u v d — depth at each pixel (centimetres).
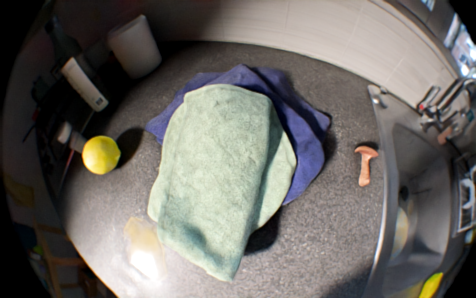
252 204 13.0
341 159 19.6
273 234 15.7
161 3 24.0
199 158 13.6
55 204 13.6
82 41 32.3
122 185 17.8
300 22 24.3
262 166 14.5
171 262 13.7
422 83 18.8
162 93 25.6
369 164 19.1
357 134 21.5
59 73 31.2
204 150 13.6
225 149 13.4
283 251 14.7
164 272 12.9
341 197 17.3
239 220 12.1
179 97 20.8
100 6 18.8
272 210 13.9
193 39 34.5
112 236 14.1
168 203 11.9
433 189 21.7
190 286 12.4
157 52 28.2
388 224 14.3
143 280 11.8
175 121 18.1
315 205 17.0
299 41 28.6
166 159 18.5
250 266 14.0
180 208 12.0
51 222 35.6
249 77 20.2
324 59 30.0
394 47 17.8
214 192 12.6
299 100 23.2
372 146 20.5
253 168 13.8
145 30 21.3
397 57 19.2
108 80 29.4
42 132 24.4
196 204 12.5
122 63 23.4
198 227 11.5
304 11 21.7
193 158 13.8
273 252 14.7
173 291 11.7
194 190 13.0
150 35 23.6
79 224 13.5
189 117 15.4
